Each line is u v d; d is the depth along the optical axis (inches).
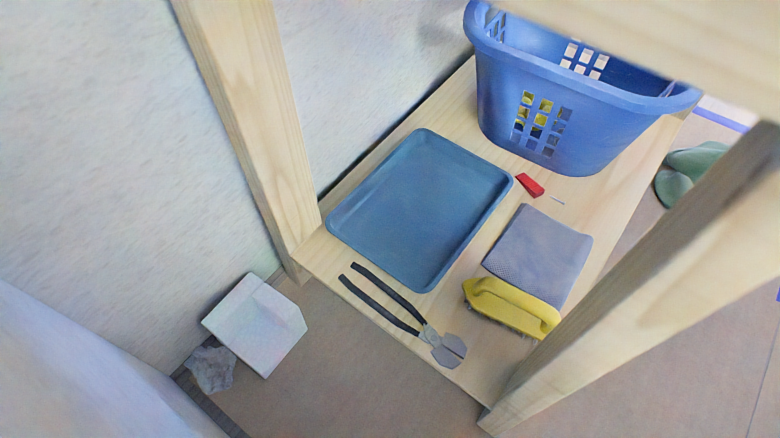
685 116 38.11
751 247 8.23
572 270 29.97
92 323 23.13
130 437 13.56
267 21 18.38
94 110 17.32
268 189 24.74
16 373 10.94
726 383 31.72
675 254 9.51
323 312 34.42
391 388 31.37
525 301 25.70
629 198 33.86
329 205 33.29
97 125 17.74
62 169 17.53
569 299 29.29
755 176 7.65
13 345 12.44
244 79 19.03
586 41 7.55
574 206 33.41
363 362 32.35
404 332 27.99
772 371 32.21
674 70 6.97
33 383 11.24
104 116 17.77
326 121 30.87
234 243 29.65
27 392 10.49
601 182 34.69
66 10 14.79
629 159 36.02
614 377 31.89
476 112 38.85
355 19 27.50
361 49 29.72
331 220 31.21
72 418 11.28
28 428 9.04
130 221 21.62
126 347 26.33
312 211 30.27
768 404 30.96
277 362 31.76
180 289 27.57
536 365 19.20
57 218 18.45
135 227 22.07
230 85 18.58
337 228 31.99
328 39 26.42
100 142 18.22
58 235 18.90
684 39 6.59
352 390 31.28
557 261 30.62
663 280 10.20
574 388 16.93
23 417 9.27
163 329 28.33
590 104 27.58
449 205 33.23
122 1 16.05
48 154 16.79
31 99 15.35
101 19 15.80
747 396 31.25
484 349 27.43
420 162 35.51
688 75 6.90
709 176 10.73
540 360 18.98
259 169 23.14
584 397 31.13
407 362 32.37
